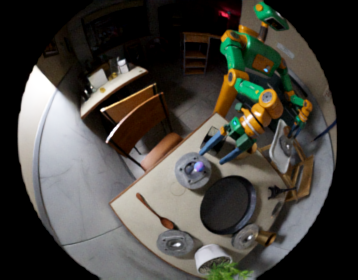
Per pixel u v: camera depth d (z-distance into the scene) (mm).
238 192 347
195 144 453
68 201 132
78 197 192
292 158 719
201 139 463
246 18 488
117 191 513
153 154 746
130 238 246
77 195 194
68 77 495
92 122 861
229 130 230
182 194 360
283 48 436
